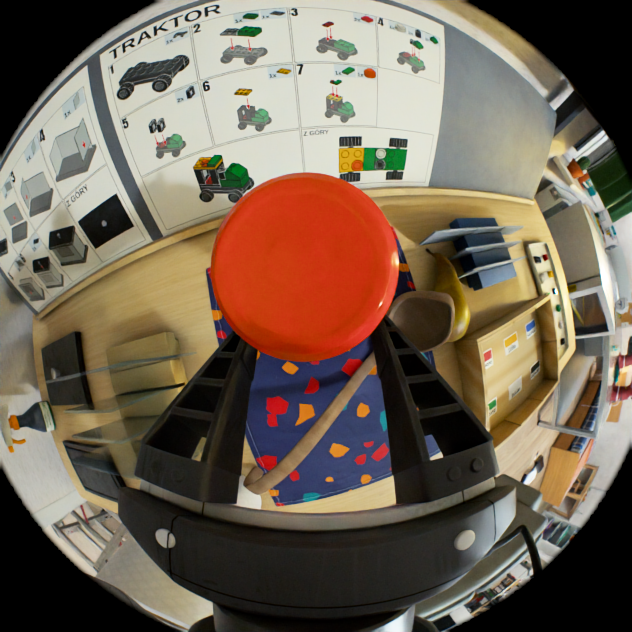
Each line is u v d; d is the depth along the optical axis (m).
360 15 0.060
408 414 0.057
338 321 0.069
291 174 0.066
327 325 0.069
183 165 0.185
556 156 0.273
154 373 0.210
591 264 0.281
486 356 0.266
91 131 0.087
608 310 0.234
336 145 0.218
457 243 0.283
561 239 0.455
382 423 0.248
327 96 0.161
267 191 0.066
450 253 0.289
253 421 0.239
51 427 0.169
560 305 0.304
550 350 0.254
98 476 0.177
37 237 0.122
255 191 0.066
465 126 0.194
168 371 0.212
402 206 0.294
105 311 0.241
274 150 0.207
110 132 0.105
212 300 0.256
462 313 0.211
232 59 0.100
